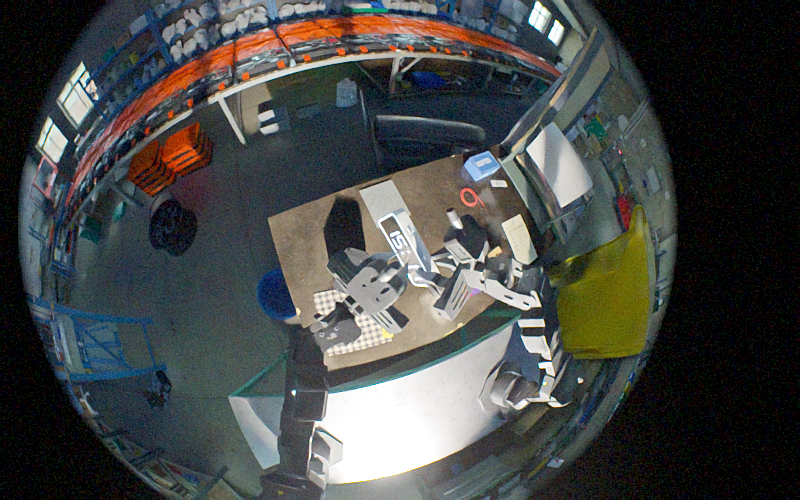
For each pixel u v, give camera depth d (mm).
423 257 350
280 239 655
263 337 1222
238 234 1489
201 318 1234
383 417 424
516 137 890
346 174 1686
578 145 1857
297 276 613
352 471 323
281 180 1663
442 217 689
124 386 742
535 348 162
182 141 1425
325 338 223
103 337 627
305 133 1859
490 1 1985
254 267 1401
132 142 950
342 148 1788
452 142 1361
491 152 820
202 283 1336
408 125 1288
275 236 658
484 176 748
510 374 408
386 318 272
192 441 704
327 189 1633
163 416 753
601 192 1847
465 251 210
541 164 567
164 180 1551
